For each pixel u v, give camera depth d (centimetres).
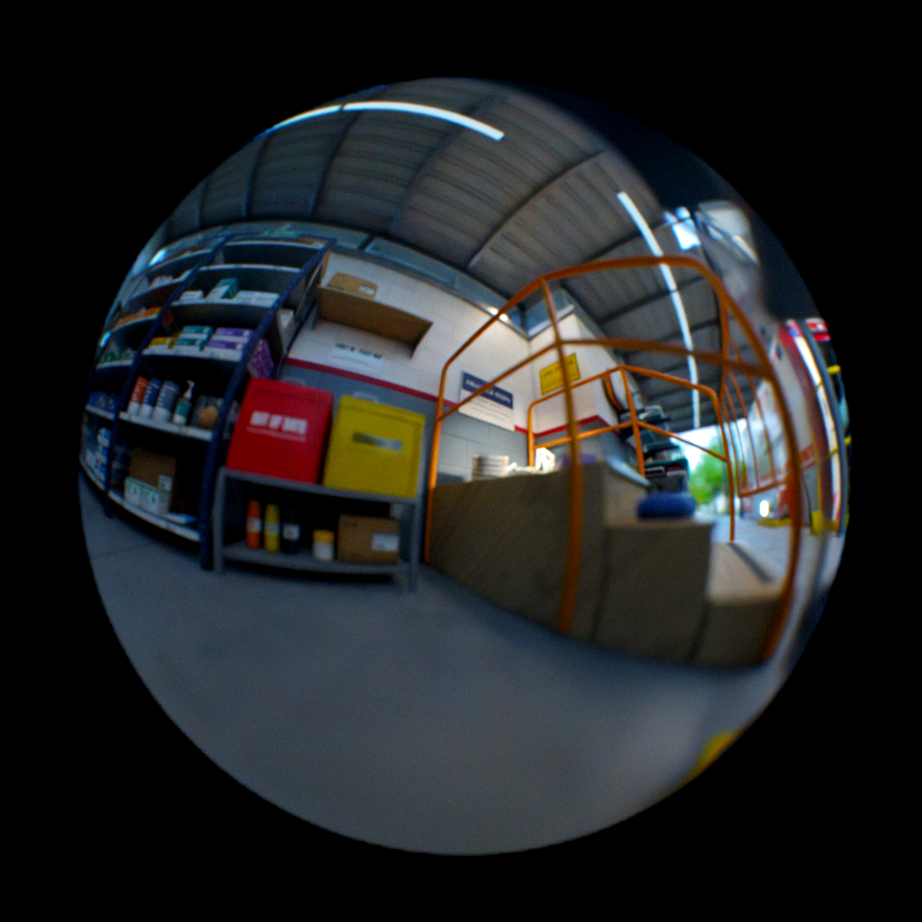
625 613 35.3
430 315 163.8
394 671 30.8
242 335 50.6
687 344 200.3
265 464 57.2
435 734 15.8
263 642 23.8
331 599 57.5
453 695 25.8
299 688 17.1
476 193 110.5
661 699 11.8
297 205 73.1
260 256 52.8
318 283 93.8
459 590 86.5
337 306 103.8
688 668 15.0
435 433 143.6
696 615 20.5
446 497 120.1
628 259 36.9
